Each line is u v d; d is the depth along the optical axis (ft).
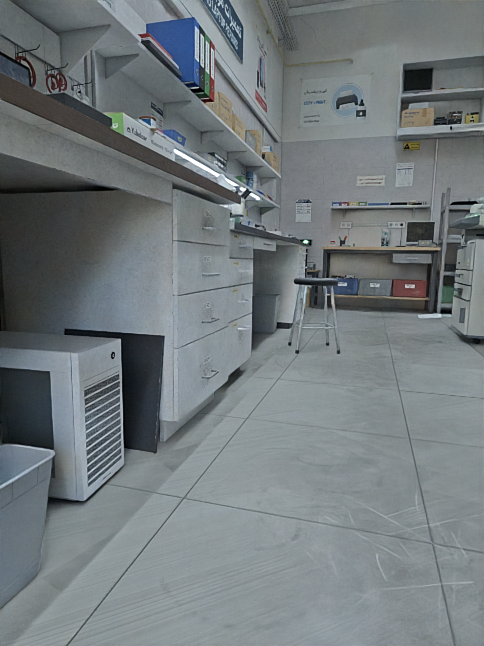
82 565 2.847
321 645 2.285
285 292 12.691
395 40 17.780
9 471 2.835
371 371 8.042
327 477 4.066
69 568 2.818
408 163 18.251
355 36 18.176
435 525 3.348
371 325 13.887
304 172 19.504
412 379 7.524
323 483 3.955
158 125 8.455
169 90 7.953
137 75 7.325
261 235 7.787
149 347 4.576
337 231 19.452
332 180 19.213
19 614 2.449
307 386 7.012
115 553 2.968
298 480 4.000
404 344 10.752
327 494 3.769
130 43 6.004
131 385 4.617
